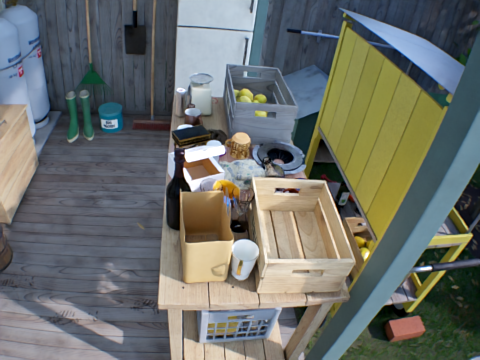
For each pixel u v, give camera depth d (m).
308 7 2.911
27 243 2.041
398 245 0.864
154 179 2.695
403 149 1.202
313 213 1.368
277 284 1.039
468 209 2.893
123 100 3.307
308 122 2.809
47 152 2.784
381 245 0.947
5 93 2.277
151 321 1.787
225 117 1.884
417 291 1.690
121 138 3.069
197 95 1.784
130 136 3.109
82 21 2.762
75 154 2.811
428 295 2.111
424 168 0.771
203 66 2.560
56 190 2.453
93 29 2.824
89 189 2.512
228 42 2.461
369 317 1.092
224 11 2.311
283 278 1.021
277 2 2.862
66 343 1.596
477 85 0.593
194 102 1.803
